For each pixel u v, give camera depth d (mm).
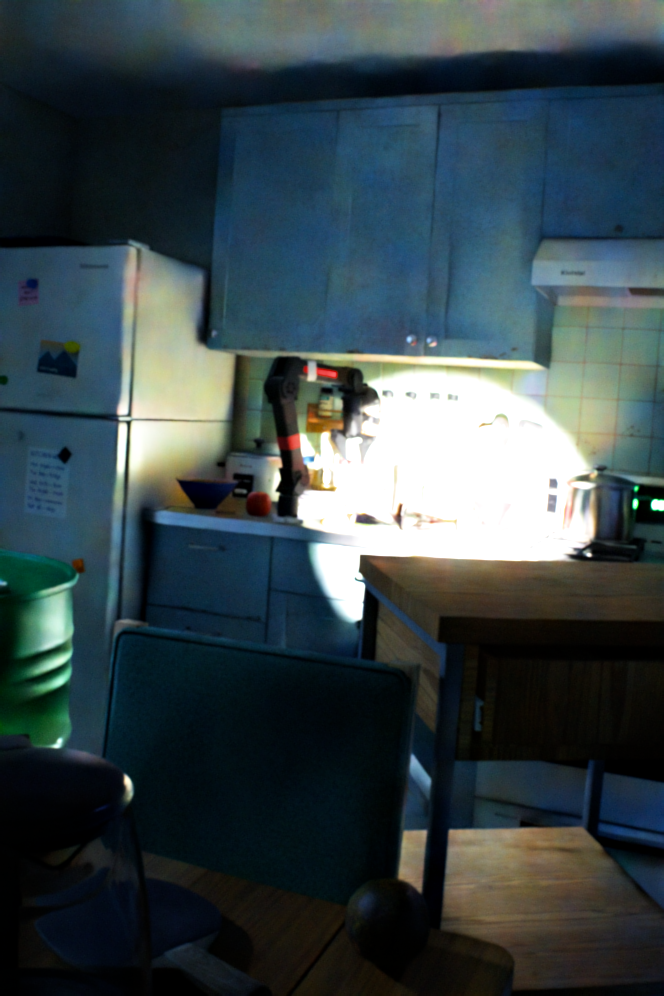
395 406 3161
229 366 3261
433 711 1312
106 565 2709
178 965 773
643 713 1237
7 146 3253
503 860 1630
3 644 1579
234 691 1242
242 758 1234
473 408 3063
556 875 1583
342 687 1202
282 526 2637
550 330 2923
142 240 3504
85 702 2756
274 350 2969
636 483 2647
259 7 2476
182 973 767
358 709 1194
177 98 3289
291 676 1224
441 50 2696
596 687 1224
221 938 849
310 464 3283
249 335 3000
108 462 2693
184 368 2986
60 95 3316
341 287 2878
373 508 2609
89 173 3581
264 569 2695
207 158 3390
